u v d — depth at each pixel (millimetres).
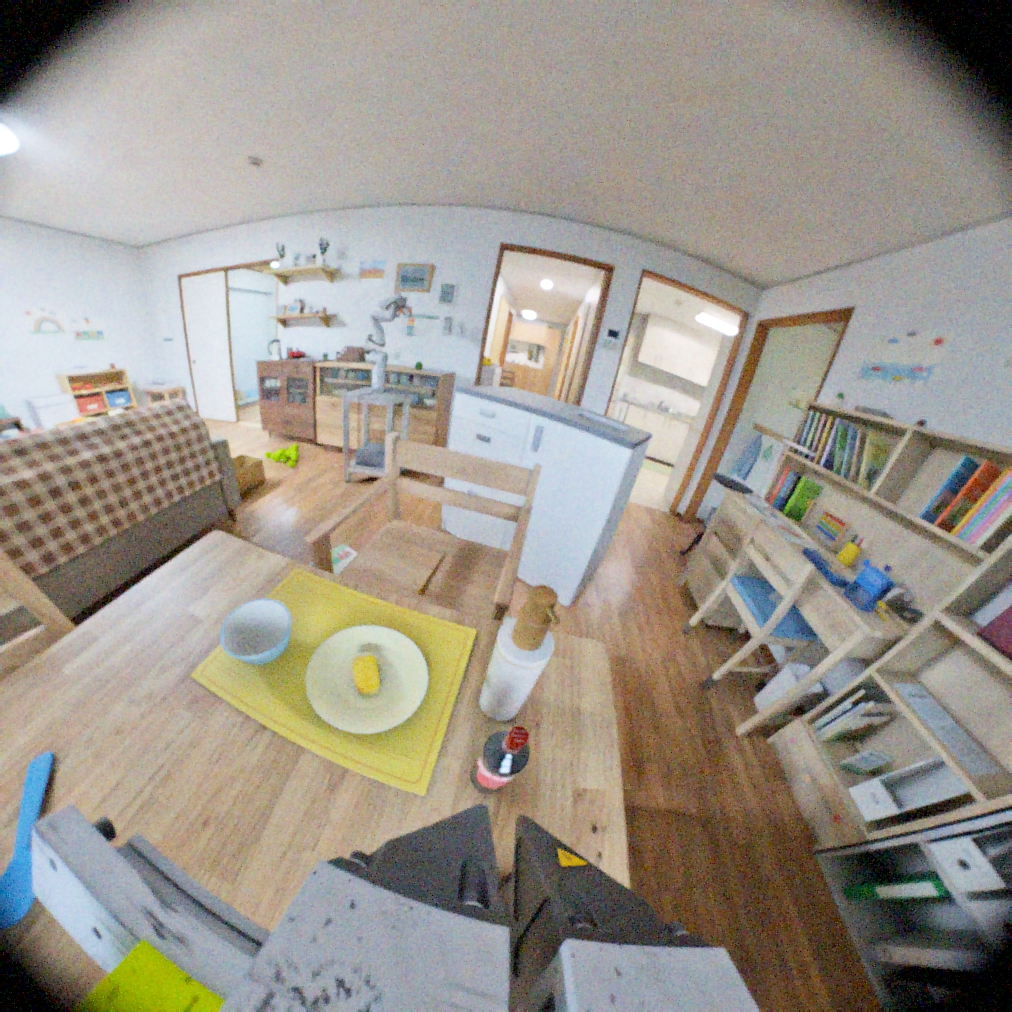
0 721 116
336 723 260
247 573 421
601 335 2202
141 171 865
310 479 2165
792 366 1941
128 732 173
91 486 620
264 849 150
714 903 448
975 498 461
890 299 753
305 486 2060
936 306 573
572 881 52
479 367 2482
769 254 1240
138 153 735
